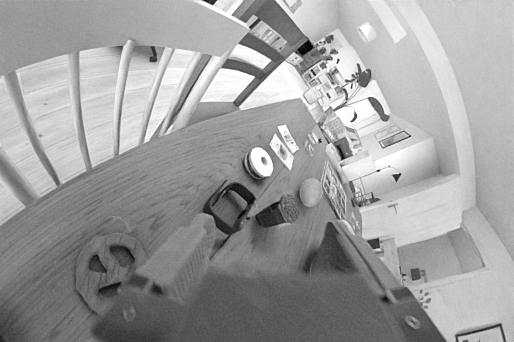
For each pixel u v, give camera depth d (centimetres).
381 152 312.3
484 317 50.0
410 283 260.5
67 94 54.2
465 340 50.8
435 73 110.5
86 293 8.4
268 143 40.5
